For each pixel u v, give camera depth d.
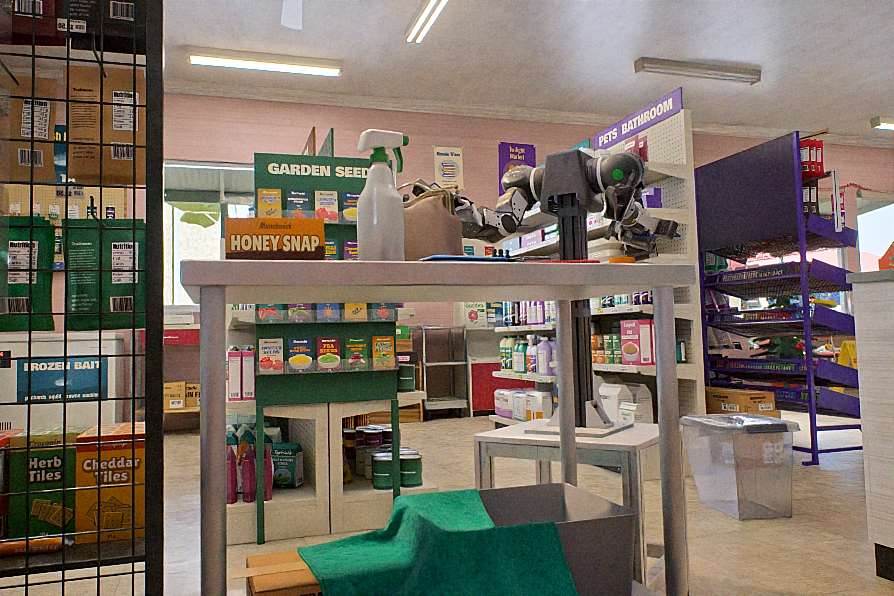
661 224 1.679
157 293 1.072
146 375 1.059
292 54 5.772
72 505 1.180
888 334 2.021
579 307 1.916
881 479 2.045
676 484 1.288
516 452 1.814
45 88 1.234
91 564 1.037
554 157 1.942
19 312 1.122
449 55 5.875
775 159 4.058
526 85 6.623
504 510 1.593
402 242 1.191
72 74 1.176
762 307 14.020
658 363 1.312
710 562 2.232
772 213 4.082
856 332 2.123
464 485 3.495
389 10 5.045
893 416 2.007
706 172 4.635
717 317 4.676
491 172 7.202
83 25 1.086
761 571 2.136
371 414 6.097
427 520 1.311
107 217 5.991
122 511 1.147
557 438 1.780
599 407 1.929
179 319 5.723
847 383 3.898
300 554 1.356
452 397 6.683
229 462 2.616
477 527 1.458
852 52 6.032
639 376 4.148
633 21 5.325
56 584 2.183
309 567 1.274
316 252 1.116
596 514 1.492
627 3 5.032
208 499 1.044
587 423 1.890
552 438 1.782
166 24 5.175
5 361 5.228
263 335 2.631
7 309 1.115
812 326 4.005
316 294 1.285
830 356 7.594
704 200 4.655
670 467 1.290
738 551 2.336
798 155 3.902
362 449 3.089
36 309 1.137
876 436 2.060
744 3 5.079
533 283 1.200
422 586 1.196
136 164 1.196
